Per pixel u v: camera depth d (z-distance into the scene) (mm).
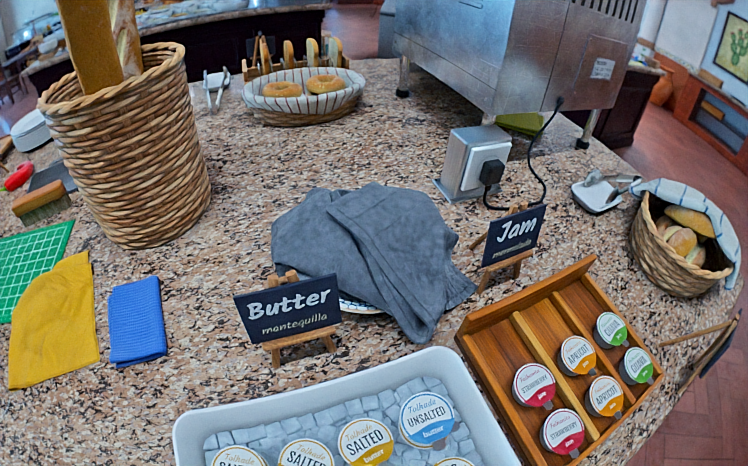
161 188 402
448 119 806
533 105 562
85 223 462
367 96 885
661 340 340
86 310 337
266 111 709
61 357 272
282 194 554
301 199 547
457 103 890
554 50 494
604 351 330
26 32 4738
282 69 980
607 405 257
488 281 436
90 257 409
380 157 655
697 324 349
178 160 418
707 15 2989
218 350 336
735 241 375
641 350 303
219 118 764
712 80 3141
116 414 247
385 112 813
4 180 536
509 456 211
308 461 213
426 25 651
